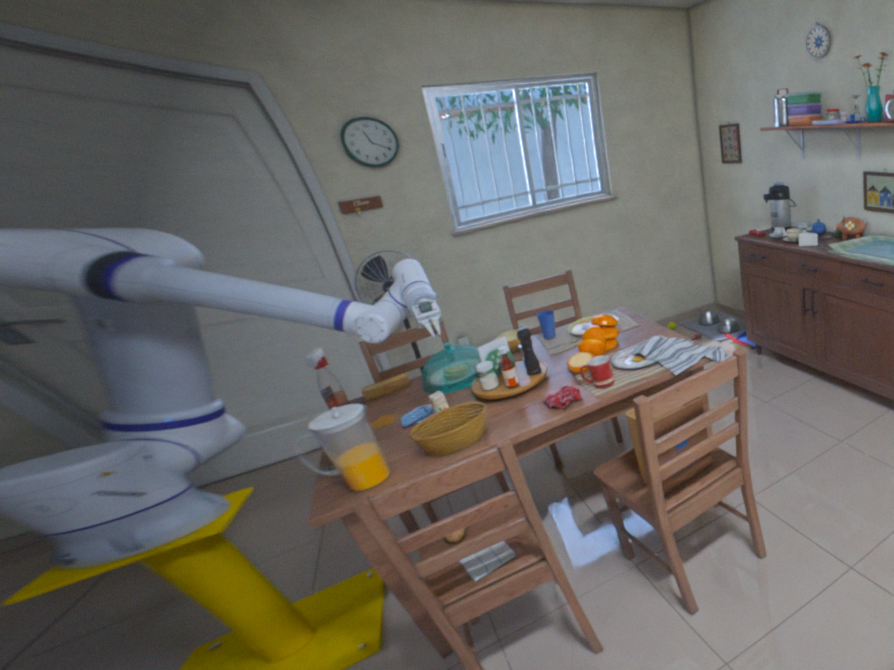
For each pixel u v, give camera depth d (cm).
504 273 323.1
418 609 135.9
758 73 325.0
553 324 213.4
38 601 185.2
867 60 260.5
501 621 160.9
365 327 124.6
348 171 240.0
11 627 176.6
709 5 335.3
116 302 113.3
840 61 273.8
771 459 252.1
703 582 181.6
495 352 174.2
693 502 160.2
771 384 323.9
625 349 193.8
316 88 223.1
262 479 242.6
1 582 196.9
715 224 421.2
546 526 209.8
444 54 255.1
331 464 129.0
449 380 180.3
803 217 342.0
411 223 270.6
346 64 227.8
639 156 368.7
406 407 162.2
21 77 189.8
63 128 195.3
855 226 294.5
